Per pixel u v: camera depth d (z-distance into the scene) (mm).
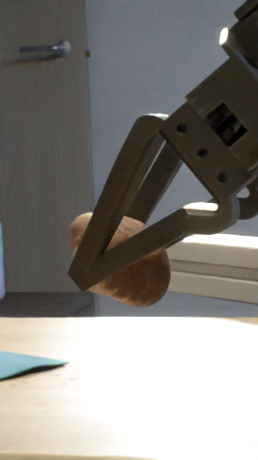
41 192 3980
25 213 4000
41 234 3992
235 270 945
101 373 719
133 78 4028
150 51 4009
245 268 928
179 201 4029
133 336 825
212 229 513
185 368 723
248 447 558
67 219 3965
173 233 518
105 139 4065
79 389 682
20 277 4023
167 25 3990
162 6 3989
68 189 3955
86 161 3932
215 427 593
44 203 3981
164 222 522
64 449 567
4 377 711
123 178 522
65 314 2742
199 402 642
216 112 498
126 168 521
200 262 965
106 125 4060
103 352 777
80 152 3935
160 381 693
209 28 3962
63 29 3916
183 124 512
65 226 3968
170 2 3982
